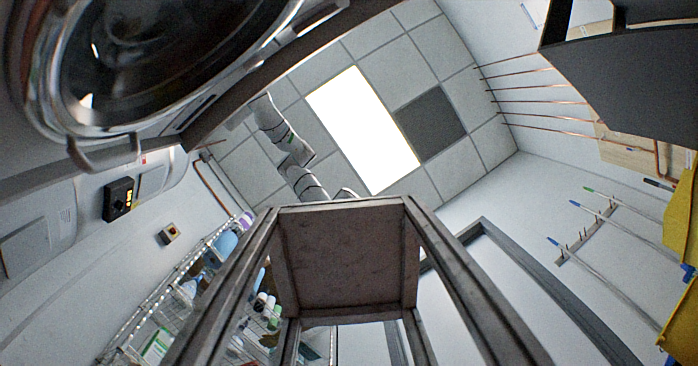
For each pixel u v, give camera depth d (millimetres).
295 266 633
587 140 1411
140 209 1372
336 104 2489
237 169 2658
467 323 244
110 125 287
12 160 153
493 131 2560
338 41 2327
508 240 1701
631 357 452
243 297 321
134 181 829
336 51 2357
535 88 1730
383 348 1602
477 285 269
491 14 1622
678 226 394
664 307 447
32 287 487
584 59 457
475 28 1964
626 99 432
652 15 337
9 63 73
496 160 2646
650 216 777
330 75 2421
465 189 2729
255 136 2570
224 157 2620
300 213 556
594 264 1004
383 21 2270
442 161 2650
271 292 1920
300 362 1635
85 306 708
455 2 1928
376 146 2600
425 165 2661
